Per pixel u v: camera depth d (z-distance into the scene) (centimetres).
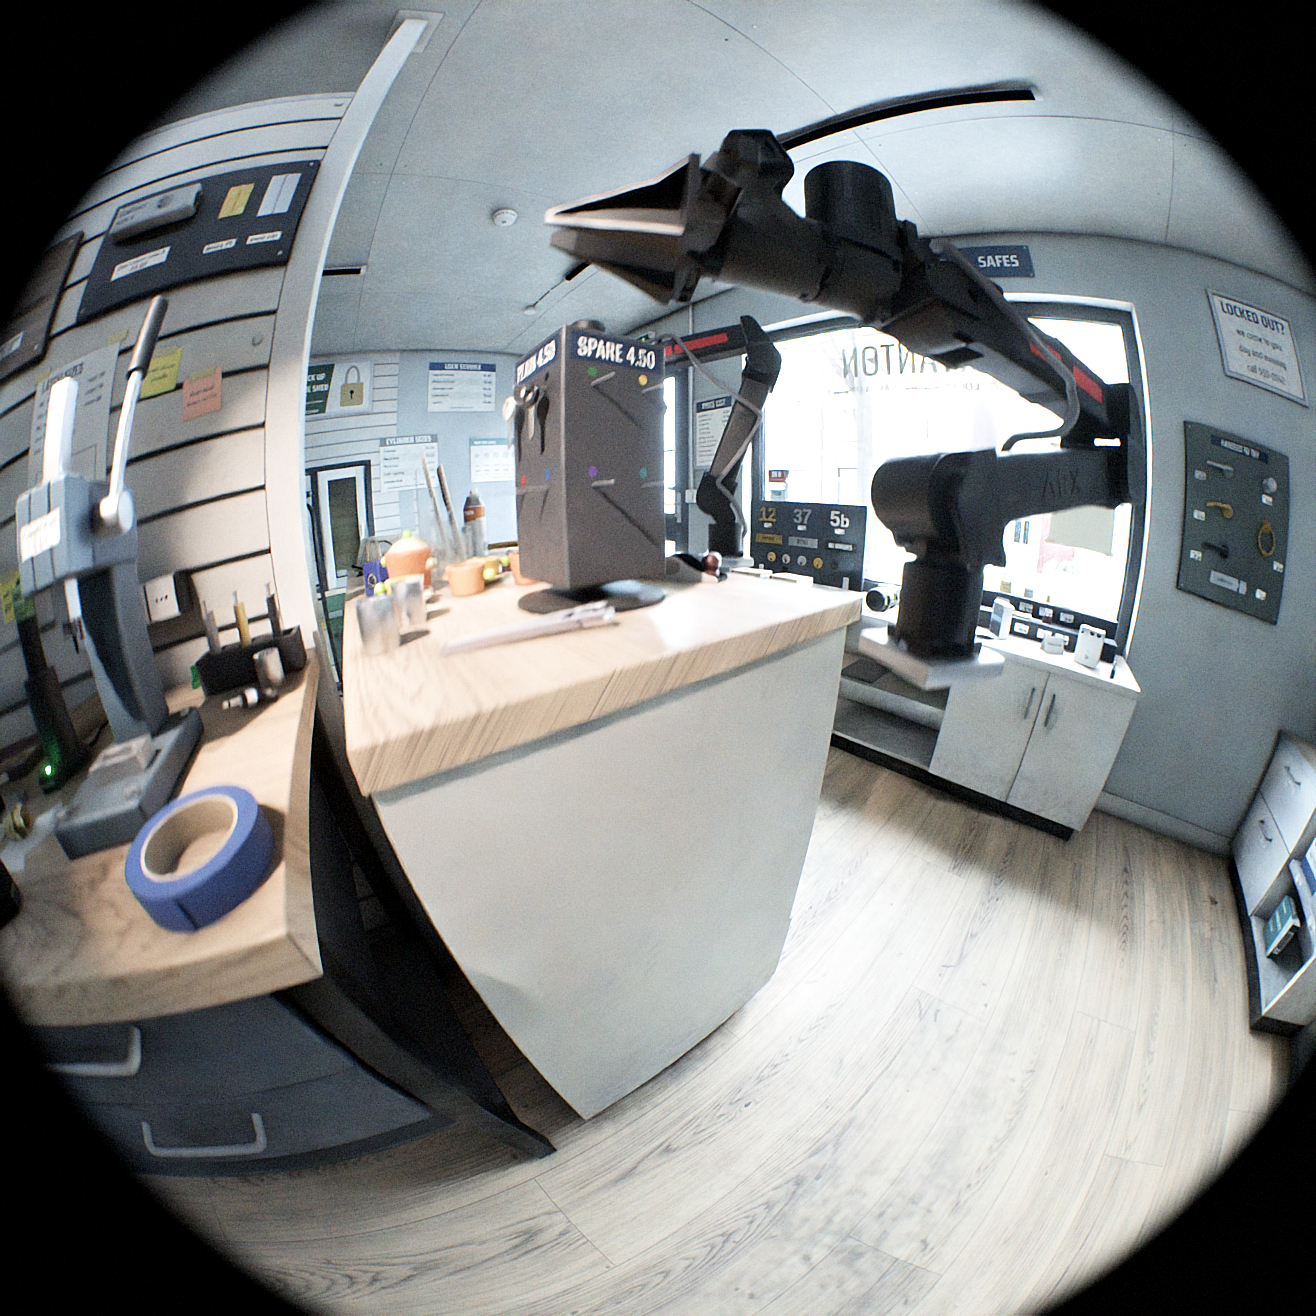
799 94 44.4
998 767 125.7
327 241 33.1
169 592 31.4
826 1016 72.8
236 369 31.3
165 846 11.8
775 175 14.0
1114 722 89.7
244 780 21.4
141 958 5.6
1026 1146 25.1
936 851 119.5
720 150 9.3
